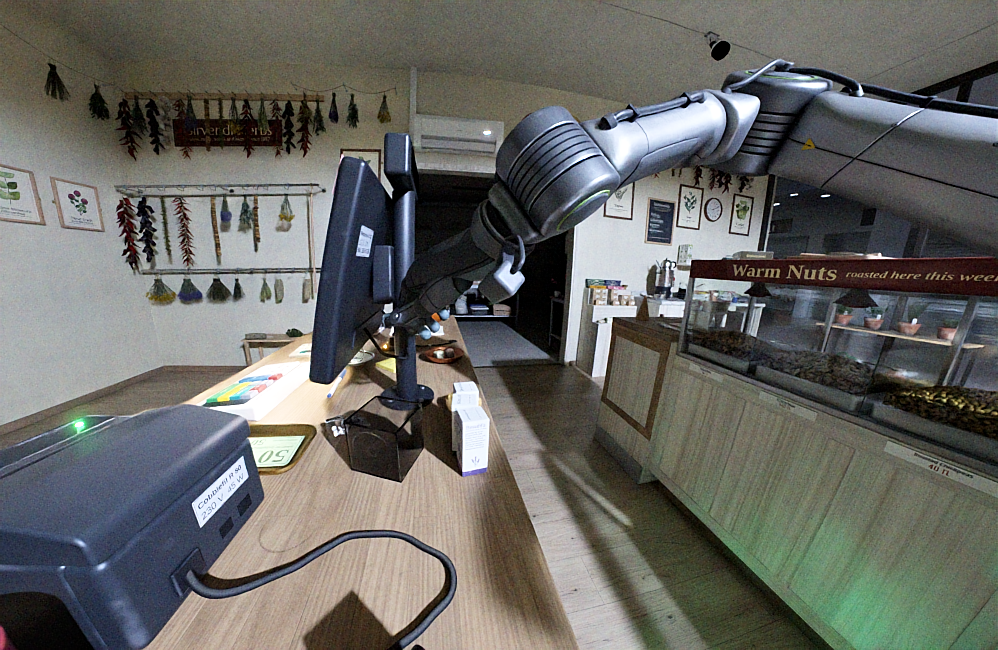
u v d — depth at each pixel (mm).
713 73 2186
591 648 724
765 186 3335
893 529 539
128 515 139
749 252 970
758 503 849
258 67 2203
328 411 478
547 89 2662
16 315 1511
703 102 227
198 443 201
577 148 167
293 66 2252
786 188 6764
